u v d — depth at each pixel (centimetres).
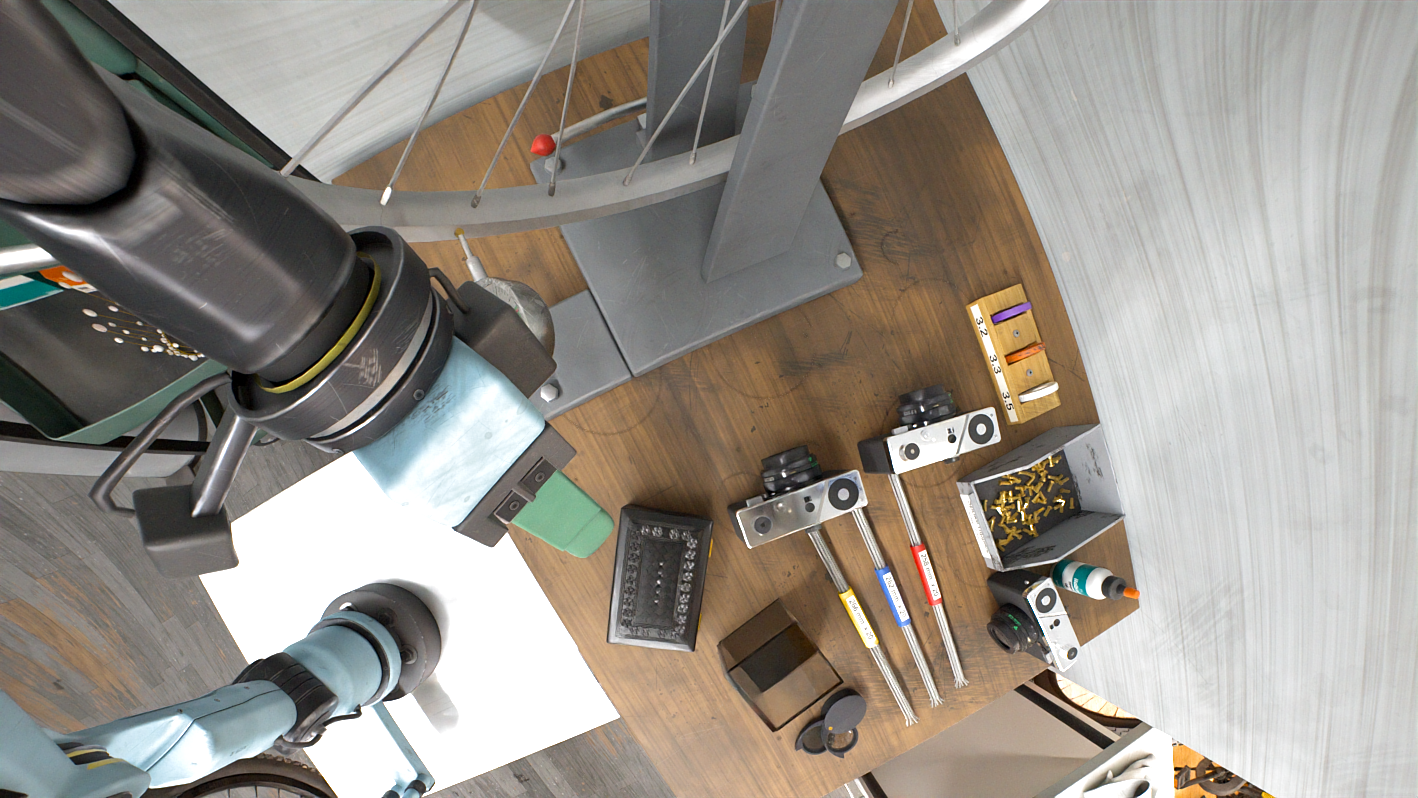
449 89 31.8
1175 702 58.6
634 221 36.1
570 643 64.2
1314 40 21.8
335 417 10.7
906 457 39.0
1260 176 25.2
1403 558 27.2
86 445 61.9
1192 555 47.1
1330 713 36.4
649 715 48.1
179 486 11.5
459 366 12.7
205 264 7.2
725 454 43.8
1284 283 26.9
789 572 47.4
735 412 43.2
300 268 8.5
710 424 43.0
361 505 55.4
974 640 52.9
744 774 51.5
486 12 27.5
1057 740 99.2
